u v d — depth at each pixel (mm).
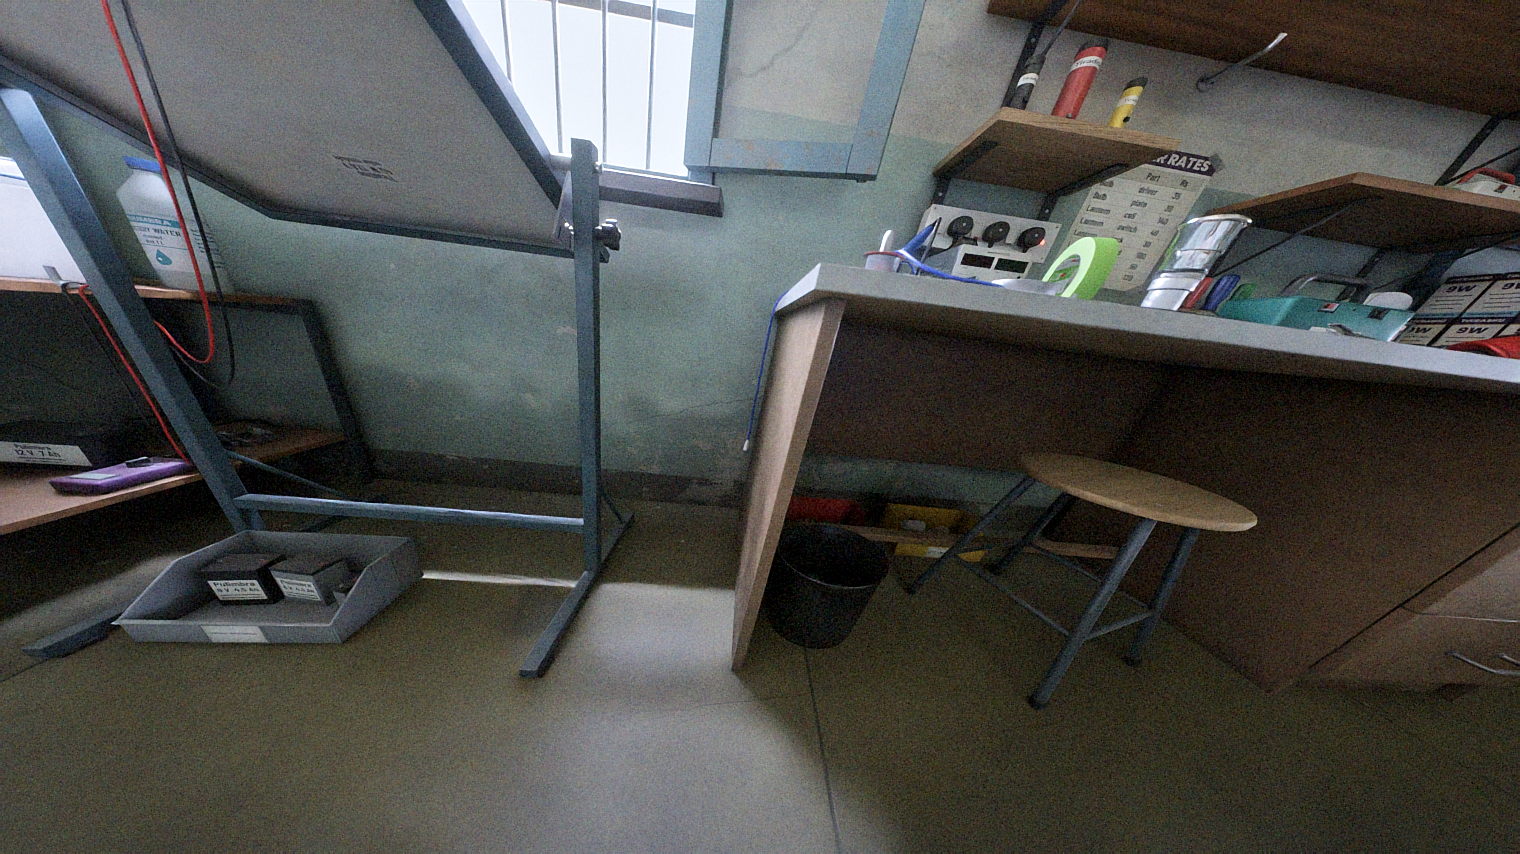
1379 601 597
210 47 355
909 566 960
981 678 652
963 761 516
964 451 1027
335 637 563
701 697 560
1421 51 632
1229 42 658
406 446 1025
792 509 1089
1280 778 545
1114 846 443
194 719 457
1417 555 572
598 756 470
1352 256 866
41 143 433
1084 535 1089
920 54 682
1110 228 824
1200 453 855
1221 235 346
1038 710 603
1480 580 531
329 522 830
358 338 888
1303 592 674
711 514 1100
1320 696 704
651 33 706
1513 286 786
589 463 642
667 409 996
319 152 482
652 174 755
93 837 356
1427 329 877
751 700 564
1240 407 801
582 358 557
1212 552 805
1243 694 687
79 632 519
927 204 793
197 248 665
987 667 677
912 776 490
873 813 447
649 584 782
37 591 599
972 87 706
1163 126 742
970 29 668
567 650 610
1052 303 316
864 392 937
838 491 1139
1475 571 528
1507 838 503
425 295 848
